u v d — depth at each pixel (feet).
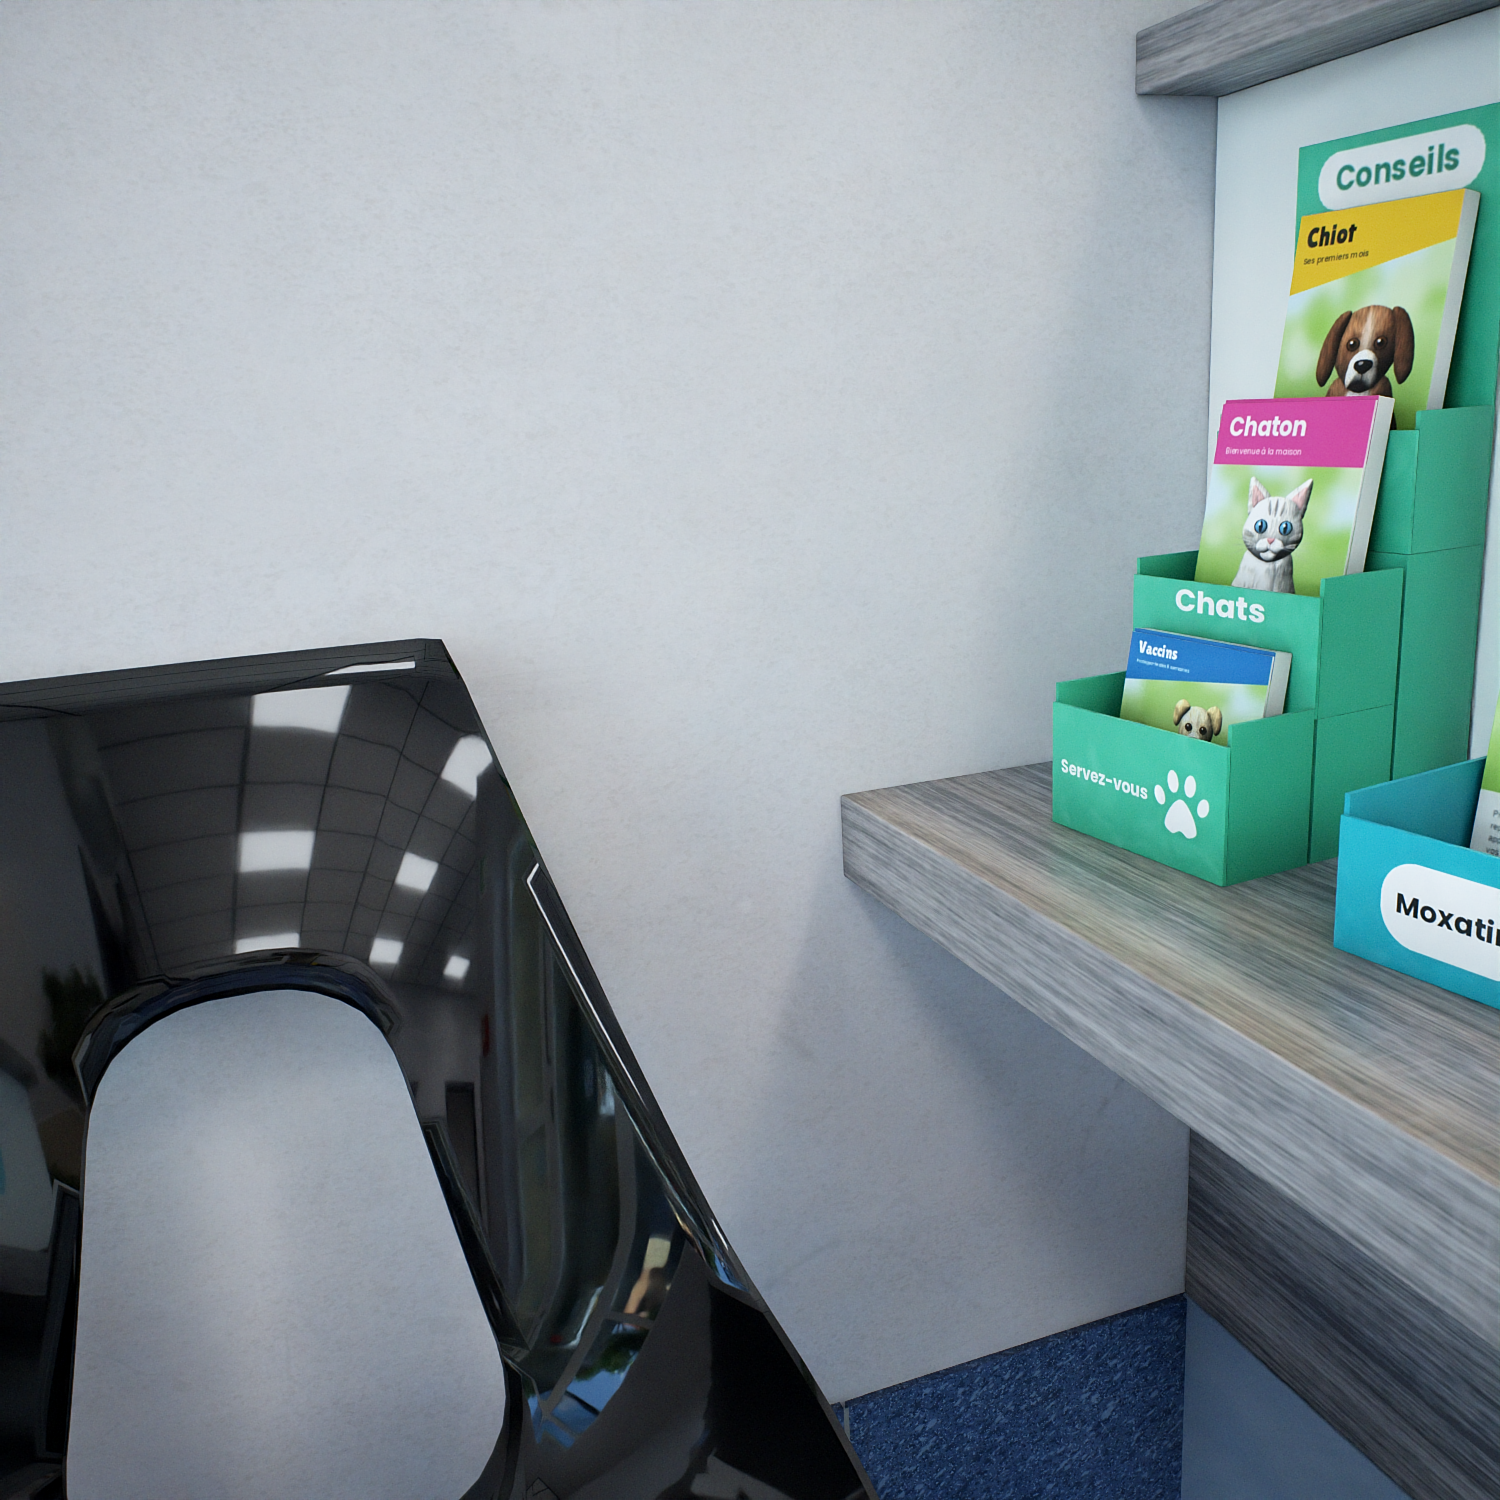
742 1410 2.082
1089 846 2.412
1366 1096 1.542
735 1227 2.955
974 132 2.605
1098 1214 3.315
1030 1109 3.170
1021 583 2.856
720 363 2.530
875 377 2.643
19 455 2.165
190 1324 2.574
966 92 2.582
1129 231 2.766
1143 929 2.039
